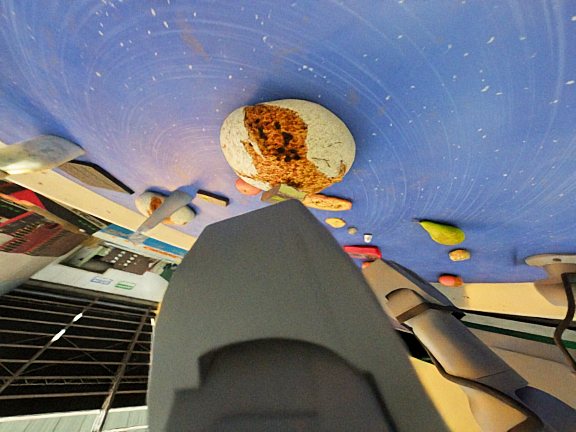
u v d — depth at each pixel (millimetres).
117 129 390
